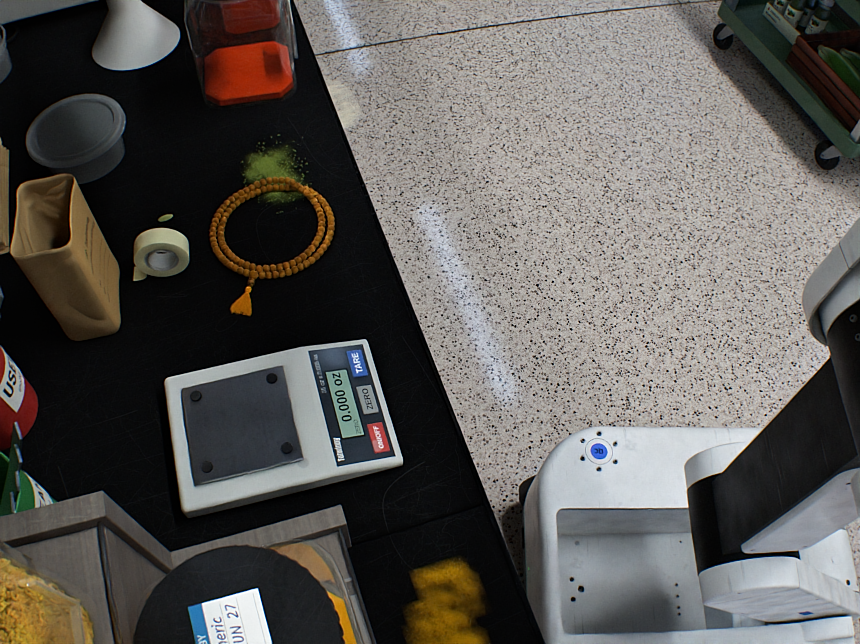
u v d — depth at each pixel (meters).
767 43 2.232
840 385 0.555
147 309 0.688
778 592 0.807
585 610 1.192
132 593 0.389
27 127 0.825
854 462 0.556
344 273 0.722
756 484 0.738
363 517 0.587
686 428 1.223
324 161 0.807
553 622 1.032
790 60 2.160
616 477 1.163
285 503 0.590
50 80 0.876
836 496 0.610
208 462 0.570
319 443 0.594
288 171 0.796
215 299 0.698
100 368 0.649
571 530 1.245
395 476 0.609
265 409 0.602
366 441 0.605
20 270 0.706
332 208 0.769
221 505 0.566
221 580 0.338
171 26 0.920
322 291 0.709
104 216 0.750
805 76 2.117
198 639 0.320
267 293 0.705
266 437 0.588
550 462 1.177
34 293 0.691
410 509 0.593
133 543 0.415
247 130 0.831
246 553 0.346
